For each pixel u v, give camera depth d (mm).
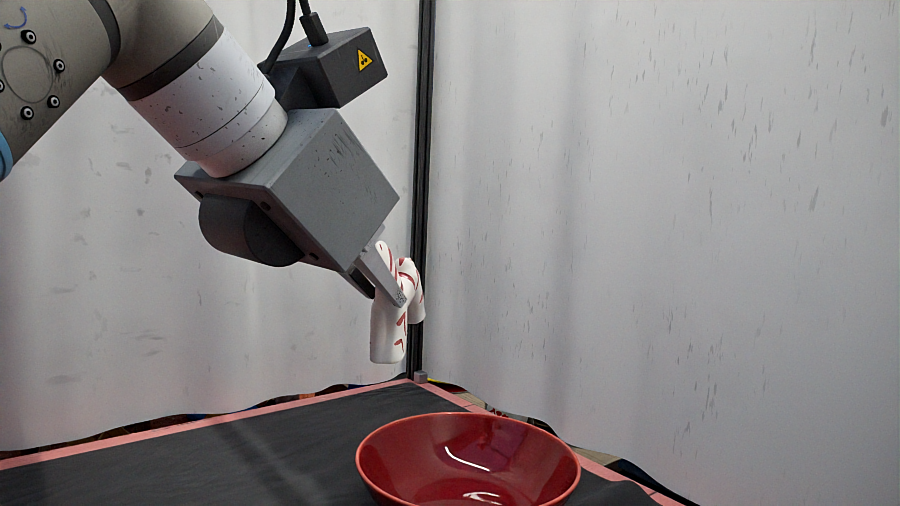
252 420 833
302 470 694
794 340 580
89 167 738
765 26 584
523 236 869
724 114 619
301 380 945
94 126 738
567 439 802
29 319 706
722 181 623
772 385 595
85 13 230
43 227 708
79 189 731
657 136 702
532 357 879
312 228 314
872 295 526
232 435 782
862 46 528
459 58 971
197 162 321
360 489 655
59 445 2600
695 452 656
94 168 742
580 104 772
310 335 943
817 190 560
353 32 349
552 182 839
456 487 645
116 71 272
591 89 753
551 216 843
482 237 942
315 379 956
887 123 513
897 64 506
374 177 341
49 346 724
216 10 795
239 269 848
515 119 865
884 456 524
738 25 605
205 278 828
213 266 828
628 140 729
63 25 221
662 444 695
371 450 628
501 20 886
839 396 551
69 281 732
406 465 660
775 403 594
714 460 638
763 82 587
